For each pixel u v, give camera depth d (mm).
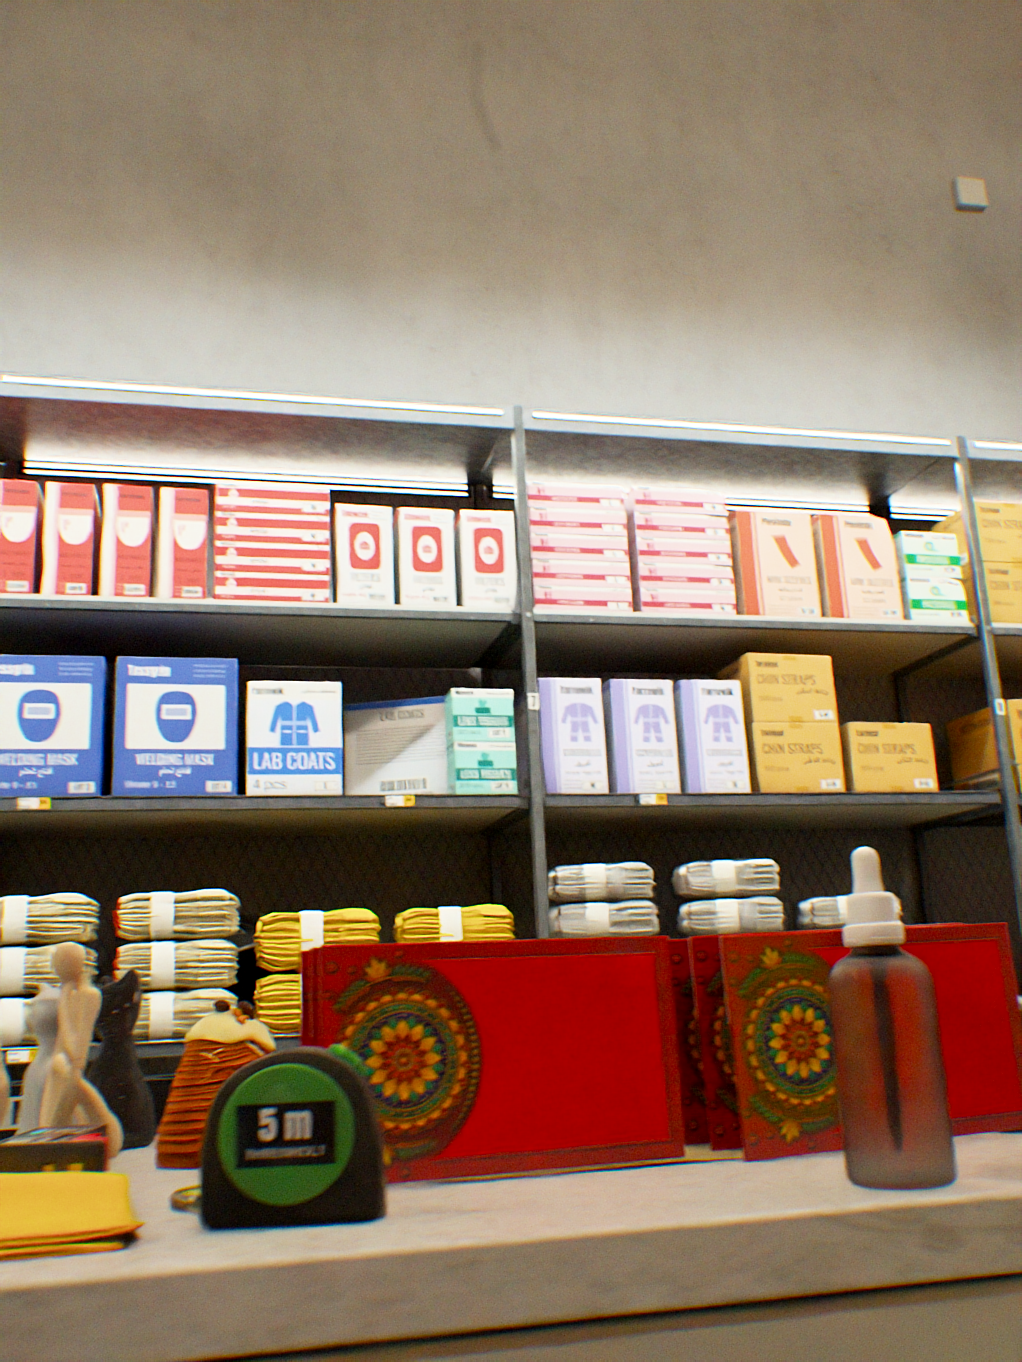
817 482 3548
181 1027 2560
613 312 3752
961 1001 699
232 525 2841
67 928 2565
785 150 4056
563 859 3296
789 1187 542
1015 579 3298
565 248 3769
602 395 3672
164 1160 721
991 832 3609
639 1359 468
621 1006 653
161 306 3423
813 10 4233
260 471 3311
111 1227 469
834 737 3057
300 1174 502
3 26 3524
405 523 2939
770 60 4135
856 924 557
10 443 3087
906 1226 492
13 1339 414
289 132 3650
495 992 634
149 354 3381
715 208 3934
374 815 2858
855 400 3875
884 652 3361
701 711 2994
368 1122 512
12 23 3532
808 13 4225
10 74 3492
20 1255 456
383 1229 485
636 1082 645
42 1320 417
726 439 3180
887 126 4181
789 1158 636
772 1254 478
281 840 3140
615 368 3705
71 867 3010
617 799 2871
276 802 2692
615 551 3051
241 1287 433
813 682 3085
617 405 3676
